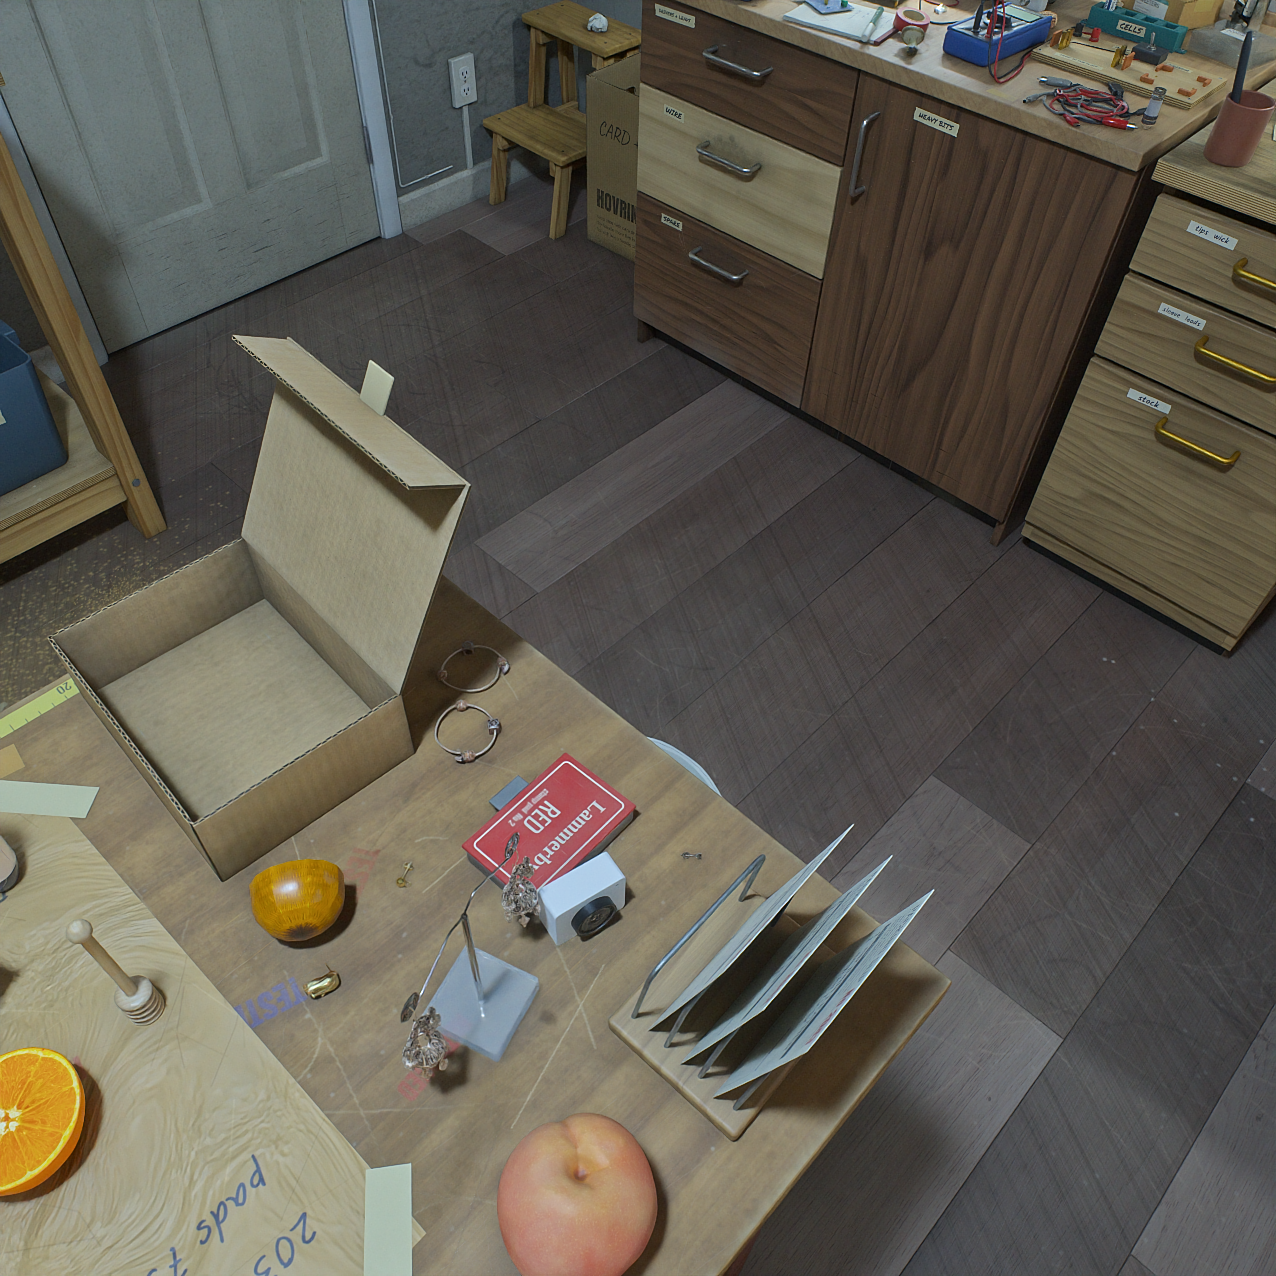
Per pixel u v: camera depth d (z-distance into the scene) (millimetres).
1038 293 1757
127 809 714
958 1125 1417
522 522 2153
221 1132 583
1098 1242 1330
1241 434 1647
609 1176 509
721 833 712
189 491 2190
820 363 2174
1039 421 1887
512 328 2598
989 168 1700
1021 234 1722
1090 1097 1444
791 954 569
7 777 729
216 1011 627
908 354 2008
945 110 1700
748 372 2336
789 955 573
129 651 774
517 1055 614
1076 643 1975
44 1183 565
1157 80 1648
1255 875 1669
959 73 1679
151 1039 615
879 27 1779
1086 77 1679
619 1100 600
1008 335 1838
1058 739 1831
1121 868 1672
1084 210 1630
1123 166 1541
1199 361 1632
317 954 651
